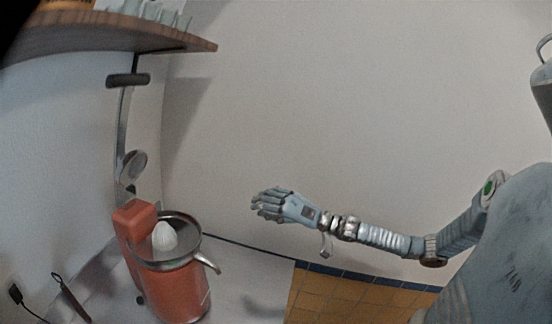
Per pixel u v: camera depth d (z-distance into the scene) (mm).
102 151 386
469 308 209
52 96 152
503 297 152
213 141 642
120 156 305
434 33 396
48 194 222
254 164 671
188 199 762
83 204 354
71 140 262
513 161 540
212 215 786
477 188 621
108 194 453
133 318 402
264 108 580
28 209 159
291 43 476
